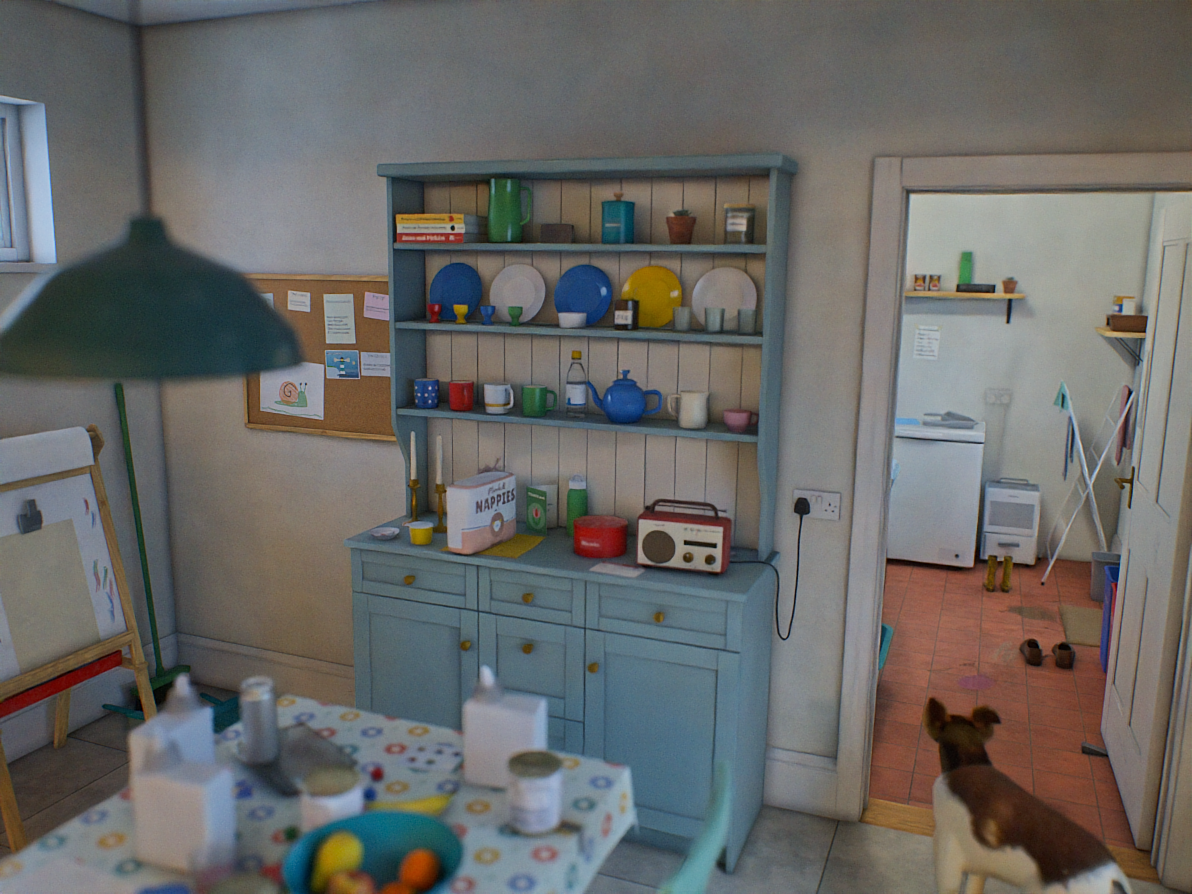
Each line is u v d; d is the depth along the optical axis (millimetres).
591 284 3231
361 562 3229
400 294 3336
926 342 6325
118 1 3435
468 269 3388
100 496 3341
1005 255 6073
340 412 3723
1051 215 5943
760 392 2890
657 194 3111
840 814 3231
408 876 1565
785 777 3282
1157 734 2998
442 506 3335
